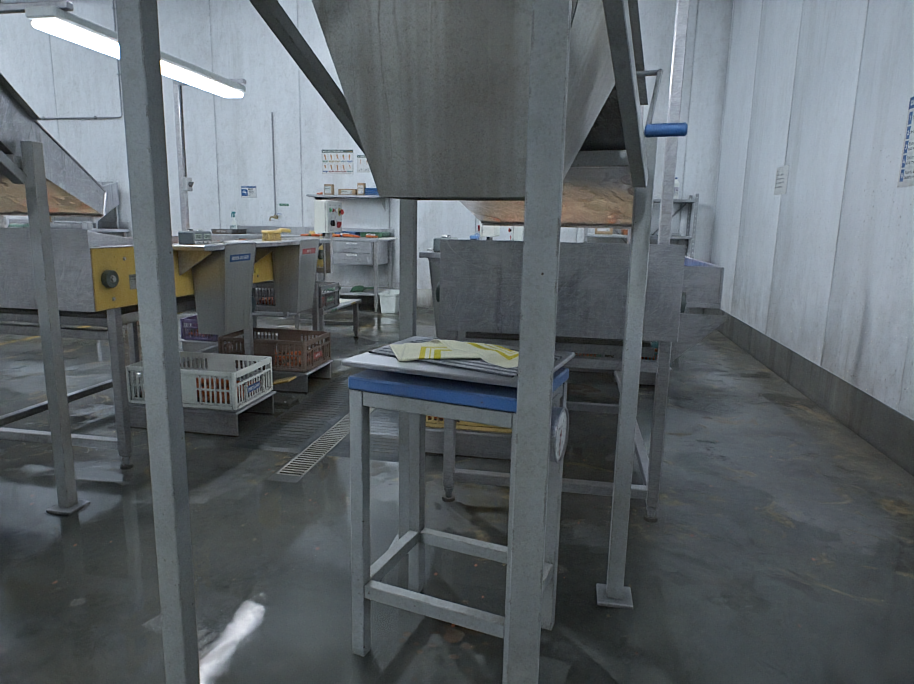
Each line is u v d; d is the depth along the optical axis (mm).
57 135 8523
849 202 3609
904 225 2991
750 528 2281
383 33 1280
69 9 2645
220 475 2653
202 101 8065
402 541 1745
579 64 1216
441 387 1366
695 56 6942
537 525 849
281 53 7769
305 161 7959
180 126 4149
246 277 3248
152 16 1010
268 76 7850
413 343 1616
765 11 5522
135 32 990
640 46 1497
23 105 2096
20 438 2769
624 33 1119
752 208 5596
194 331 4893
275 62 7803
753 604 1820
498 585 1889
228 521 2252
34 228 2118
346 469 2745
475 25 1203
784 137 4822
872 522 2348
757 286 5317
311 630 1664
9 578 1872
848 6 3769
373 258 7334
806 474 2796
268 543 2105
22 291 2503
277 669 1517
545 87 748
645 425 3439
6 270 2499
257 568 1953
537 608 871
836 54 3910
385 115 1339
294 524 2240
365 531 1514
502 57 1203
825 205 3955
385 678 1495
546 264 785
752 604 1820
